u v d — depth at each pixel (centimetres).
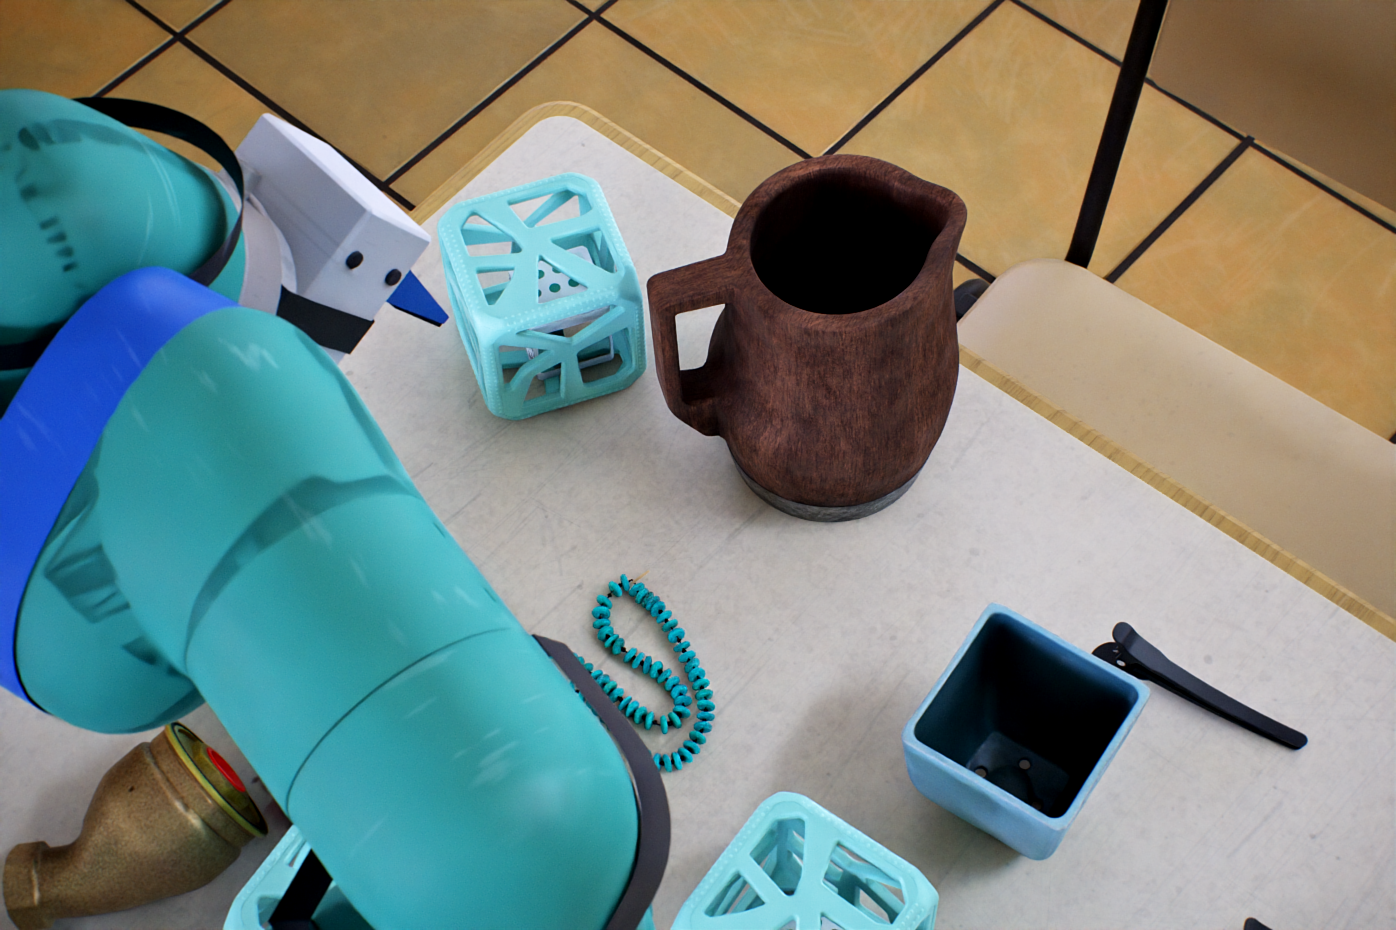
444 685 58.3
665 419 128.1
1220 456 162.7
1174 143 236.8
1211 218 231.5
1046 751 116.0
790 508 123.5
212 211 70.0
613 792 59.1
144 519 61.2
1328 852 114.0
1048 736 115.6
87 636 62.2
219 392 61.9
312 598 59.4
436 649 58.9
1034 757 116.3
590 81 241.8
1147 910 112.4
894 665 119.8
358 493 61.4
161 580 61.1
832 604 121.7
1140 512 124.7
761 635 120.8
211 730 118.0
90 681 62.8
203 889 113.3
